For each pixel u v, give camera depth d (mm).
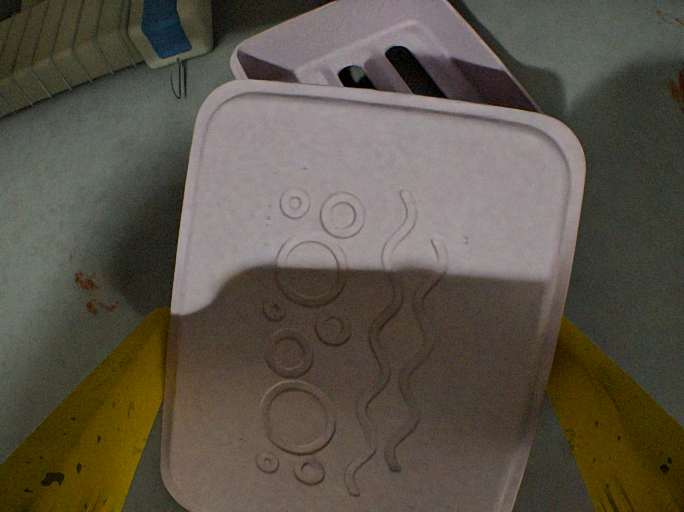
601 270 149
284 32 160
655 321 141
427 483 83
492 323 80
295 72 177
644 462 58
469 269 80
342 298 84
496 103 155
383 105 83
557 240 77
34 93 197
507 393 80
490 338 80
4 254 181
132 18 179
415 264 82
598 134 165
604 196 157
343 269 85
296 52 170
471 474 82
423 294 82
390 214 82
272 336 88
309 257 85
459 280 80
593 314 145
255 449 89
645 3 184
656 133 163
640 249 150
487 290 80
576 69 175
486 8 190
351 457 86
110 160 188
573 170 79
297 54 171
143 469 146
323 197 84
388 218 82
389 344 83
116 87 201
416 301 82
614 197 157
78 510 58
